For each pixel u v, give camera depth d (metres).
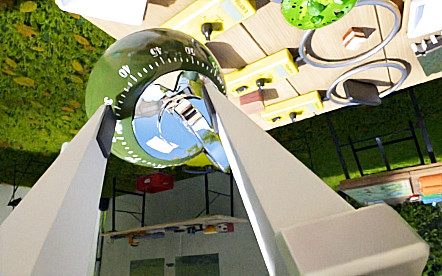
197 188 3.973
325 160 3.755
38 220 0.071
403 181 1.727
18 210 0.076
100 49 1.609
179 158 0.167
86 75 1.838
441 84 2.185
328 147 3.306
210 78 0.158
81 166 0.094
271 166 0.076
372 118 2.700
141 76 0.141
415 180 1.793
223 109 0.113
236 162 0.090
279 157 0.079
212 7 0.440
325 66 0.615
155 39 0.151
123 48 0.149
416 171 1.664
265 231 0.067
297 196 0.065
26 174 3.536
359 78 0.699
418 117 1.797
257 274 3.131
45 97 2.021
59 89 1.961
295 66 0.595
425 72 0.634
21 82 1.826
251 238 3.303
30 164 3.219
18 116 2.258
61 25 1.412
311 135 2.921
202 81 0.154
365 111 2.521
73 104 2.104
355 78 0.698
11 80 1.818
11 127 2.422
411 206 4.579
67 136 2.578
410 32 0.490
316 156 3.603
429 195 1.839
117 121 0.146
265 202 0.065
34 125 2.392
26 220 0.072
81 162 0.094
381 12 0.510
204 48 0.168
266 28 0.528
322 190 0.065
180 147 0.156
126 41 0.151
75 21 1.430
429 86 2.184
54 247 0.068
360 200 2.269
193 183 4.038
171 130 0.149
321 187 0.066
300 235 0.051
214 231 3.215
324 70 0.660
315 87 0.724
